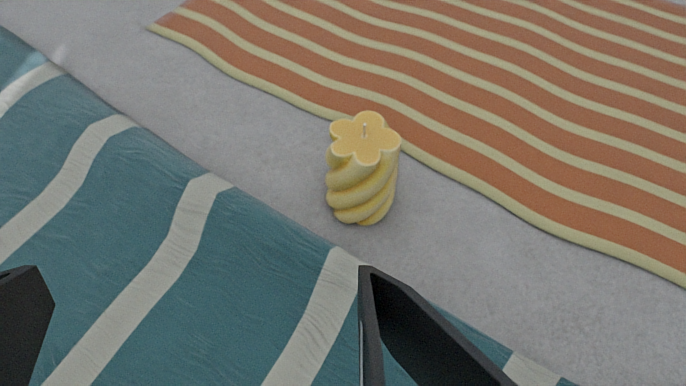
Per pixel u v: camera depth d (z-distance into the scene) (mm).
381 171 420
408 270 456
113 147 499
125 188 481
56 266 452
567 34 668
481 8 705
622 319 427
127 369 396
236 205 436
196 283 439
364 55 641
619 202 499
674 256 460
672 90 600
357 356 392
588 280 450
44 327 119
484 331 421
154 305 429
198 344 408
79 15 699
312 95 594
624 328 422
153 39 665
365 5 709
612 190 508
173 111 581
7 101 567
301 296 411
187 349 406
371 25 680
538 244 473
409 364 109
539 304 435
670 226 481
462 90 600
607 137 553
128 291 437
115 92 602
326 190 511
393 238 477
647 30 673
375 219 479
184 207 452
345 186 434
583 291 443
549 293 442
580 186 511
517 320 427
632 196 503
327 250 402
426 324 97
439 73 619
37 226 478
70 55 645
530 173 521
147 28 675
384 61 633
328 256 402
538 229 483
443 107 582
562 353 409
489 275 453
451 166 527
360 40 660
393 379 380
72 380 391
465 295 441
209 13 697
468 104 585
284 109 583
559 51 646
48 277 445
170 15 694
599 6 708
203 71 625
